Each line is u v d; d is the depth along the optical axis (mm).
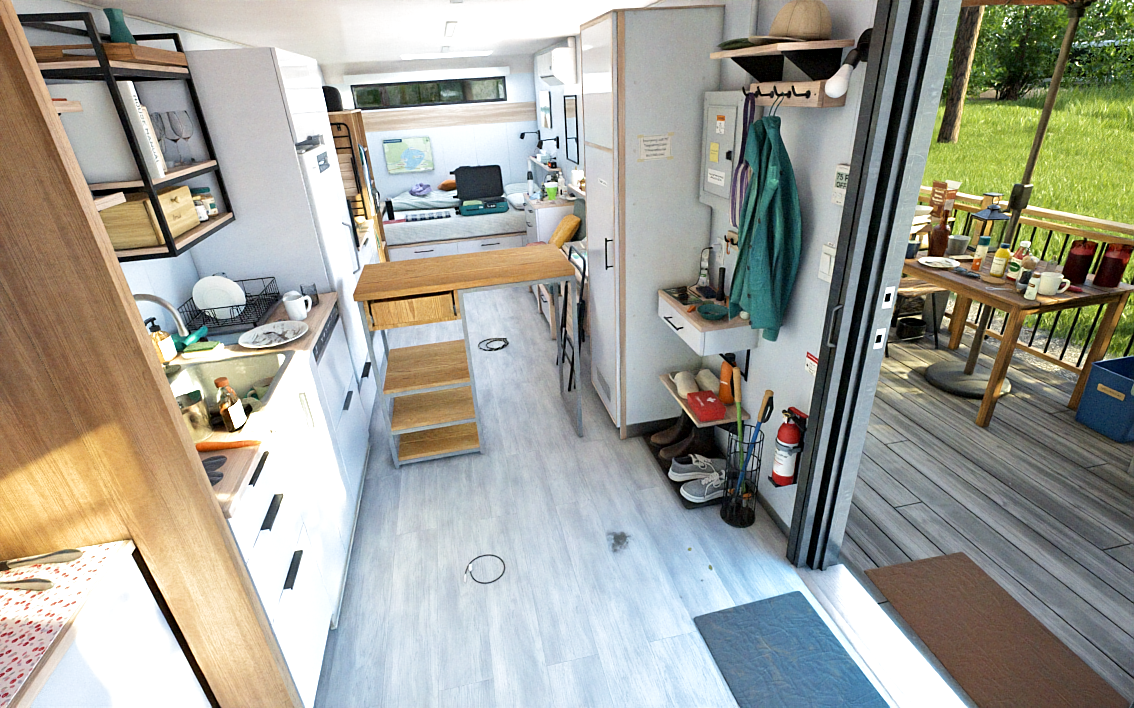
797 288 2012
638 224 2538
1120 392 2717
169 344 2064
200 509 1227
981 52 33195
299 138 2456
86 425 1099
